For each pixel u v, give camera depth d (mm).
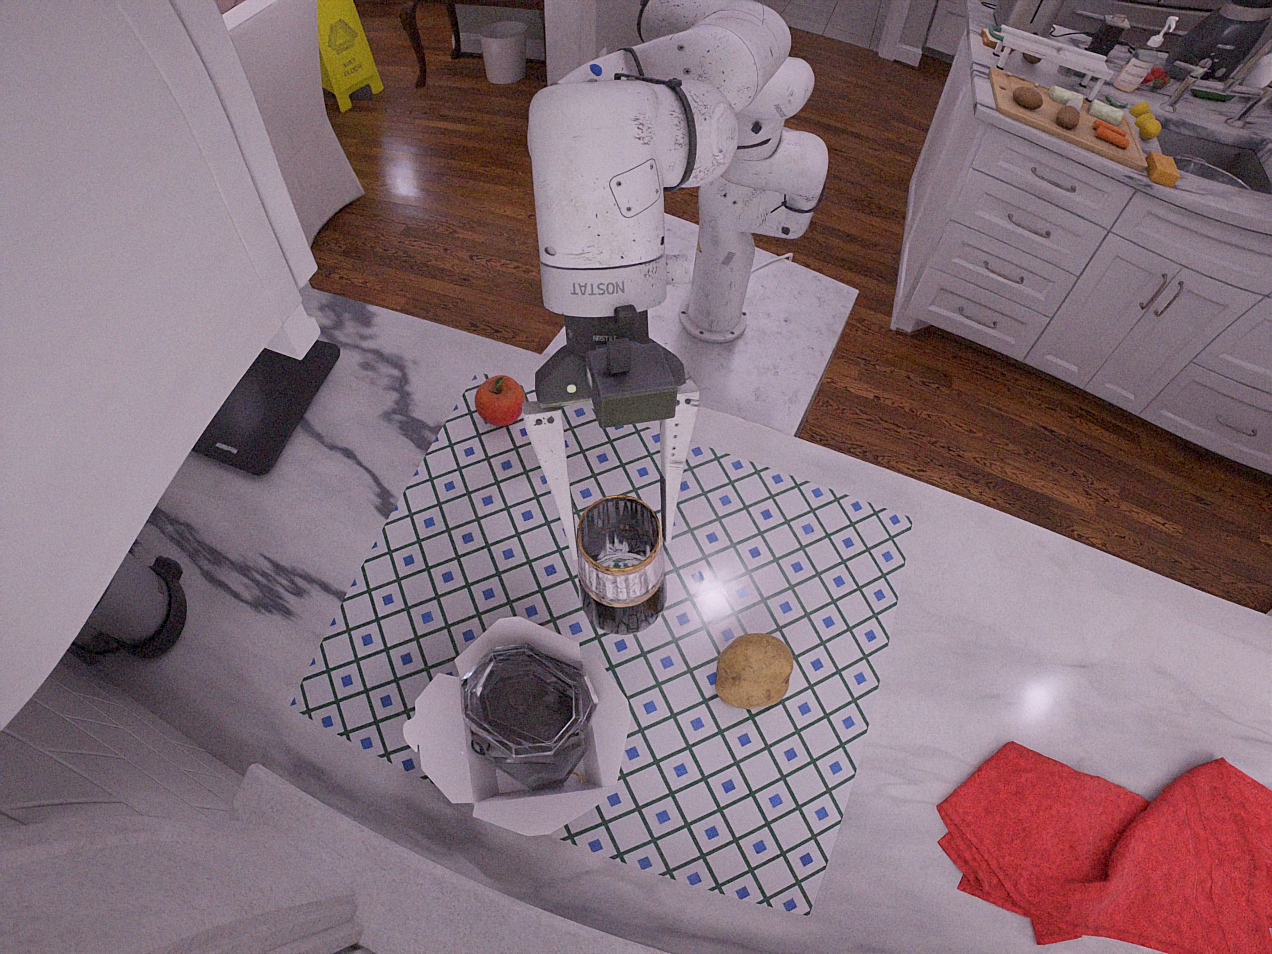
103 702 510
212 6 195
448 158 2575
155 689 624
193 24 191
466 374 862
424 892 401
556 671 550
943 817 603
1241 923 543
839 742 650
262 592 697
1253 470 1980
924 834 599
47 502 198
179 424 261
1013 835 576
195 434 274
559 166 329
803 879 577
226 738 608
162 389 243
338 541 736
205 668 645
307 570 716
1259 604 1712
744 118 734
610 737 567
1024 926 542
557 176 333
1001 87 1437
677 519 771
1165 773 621
